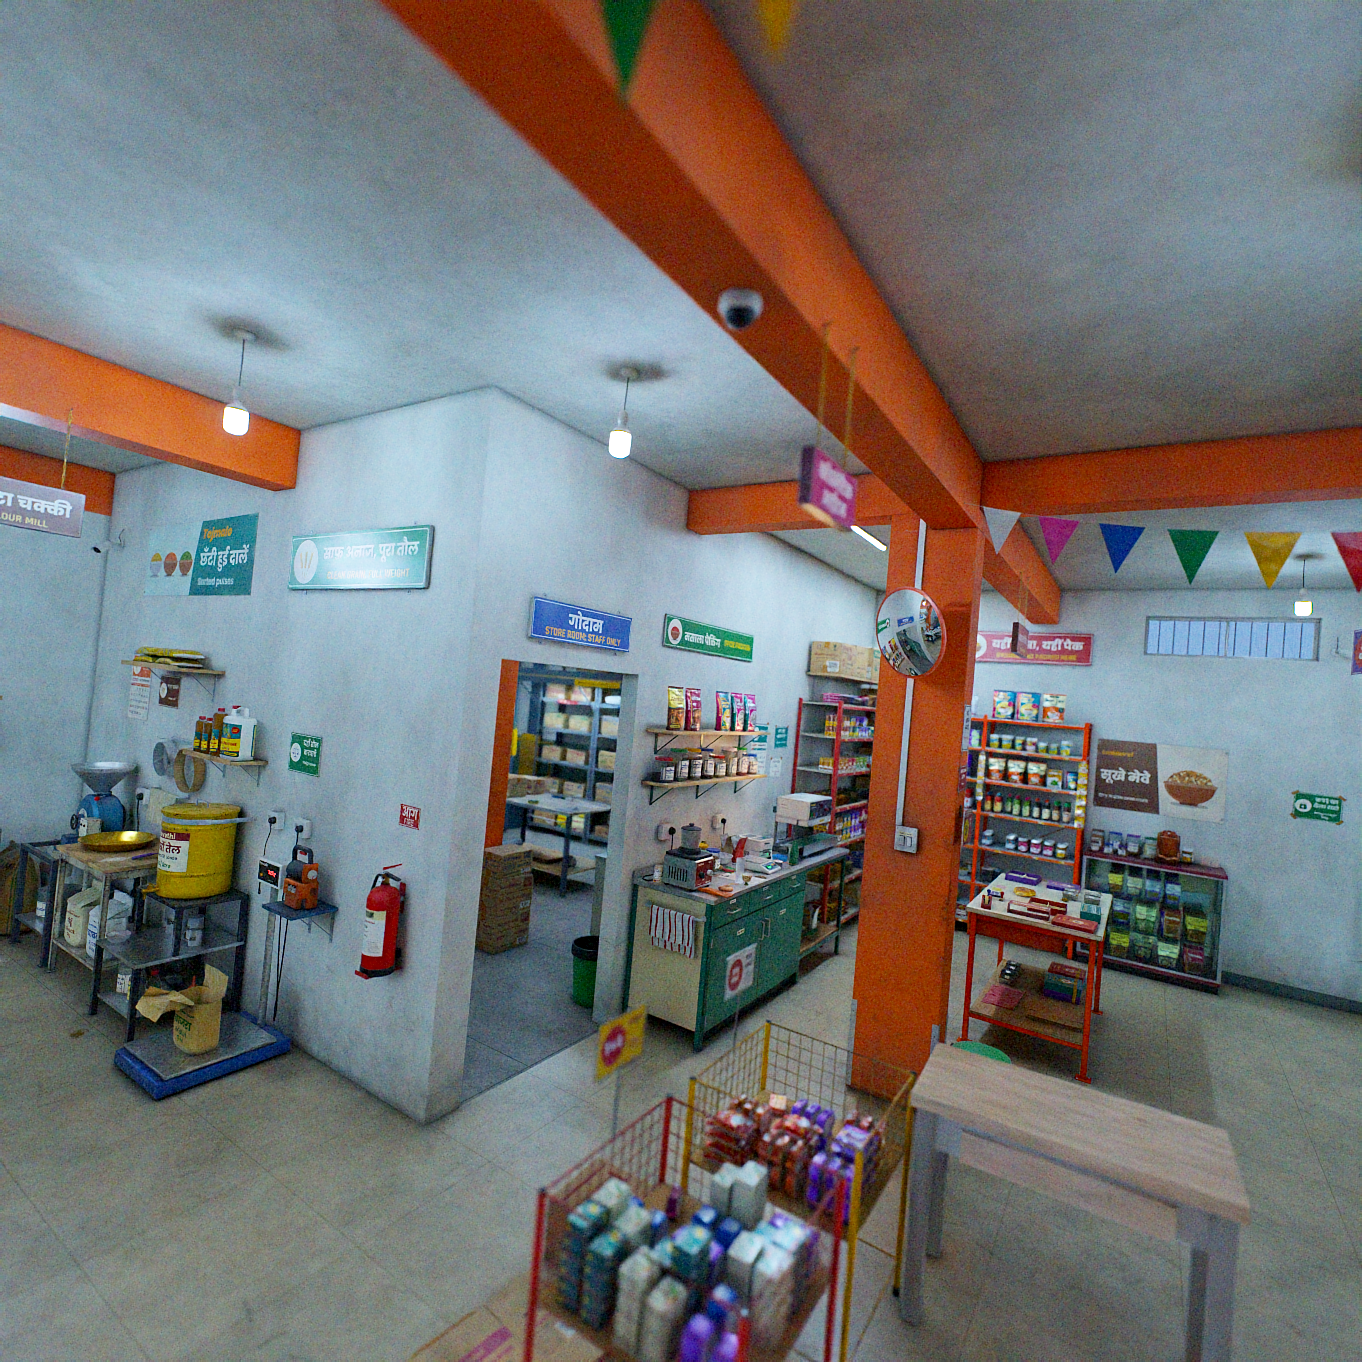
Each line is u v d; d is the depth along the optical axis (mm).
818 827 6202
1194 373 2614
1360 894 5632
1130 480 3337
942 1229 2724
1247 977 5970
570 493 3743
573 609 3781
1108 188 1761
